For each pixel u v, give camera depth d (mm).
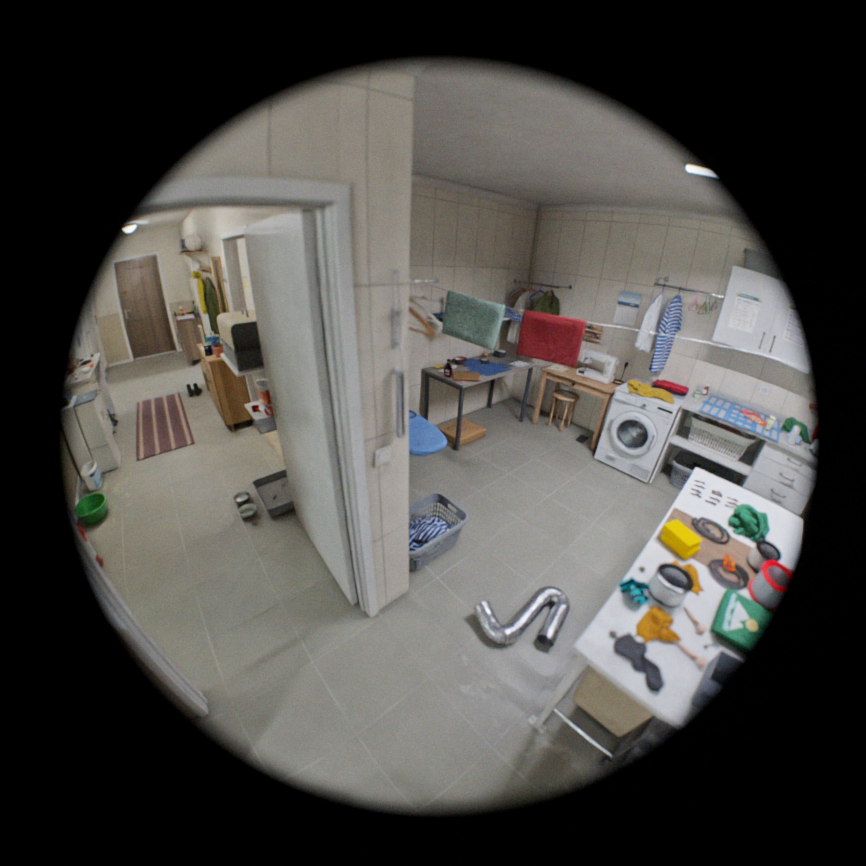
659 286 3118
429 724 1434
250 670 1575
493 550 2424
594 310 3715
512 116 1325
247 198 770
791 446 2180
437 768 1263
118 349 5767
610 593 2114
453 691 1576
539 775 1226
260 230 1370
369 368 1246
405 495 1693
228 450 3400
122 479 2837
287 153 779
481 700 1540
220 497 2752
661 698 871
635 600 1180
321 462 1554
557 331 2276
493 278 3786
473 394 4406
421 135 1673
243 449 3434
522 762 1285
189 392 4514
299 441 1789
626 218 3126
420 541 2331
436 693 1565
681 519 1605
